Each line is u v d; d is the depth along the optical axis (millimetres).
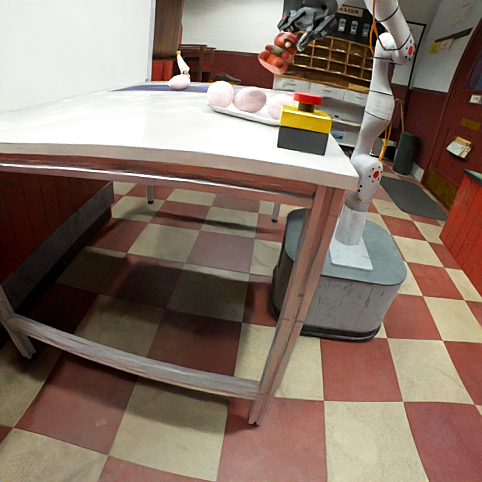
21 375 756
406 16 2716
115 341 956
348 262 968
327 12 494
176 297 1183
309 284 444
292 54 555
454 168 2313
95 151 363
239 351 994
